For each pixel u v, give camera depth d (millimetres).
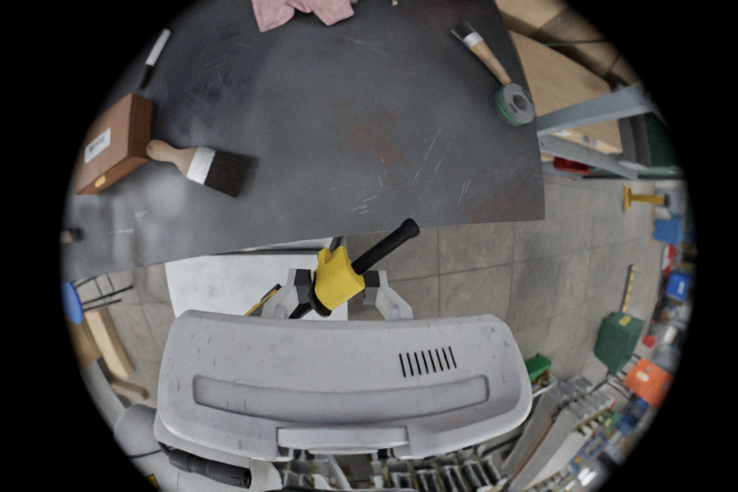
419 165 297
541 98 431
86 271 227
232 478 54
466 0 227
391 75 262
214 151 237
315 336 108
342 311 485
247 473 63
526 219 336
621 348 1310
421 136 288
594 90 440
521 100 268
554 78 419
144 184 233
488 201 320
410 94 272
